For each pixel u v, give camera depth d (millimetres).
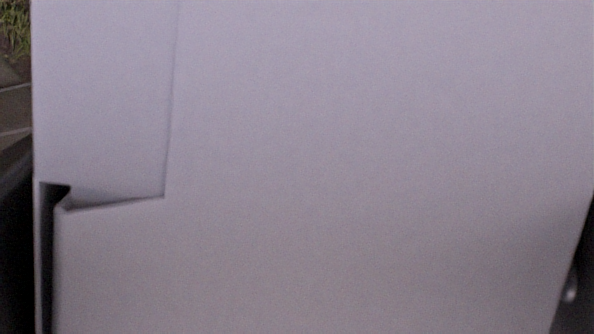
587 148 102
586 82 98
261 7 93
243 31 94
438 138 101
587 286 111
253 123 99
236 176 102
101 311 109
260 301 110
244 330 112
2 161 117
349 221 105
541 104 99
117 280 107
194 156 100
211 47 94
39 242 108
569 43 96
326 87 97
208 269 107
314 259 107
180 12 93
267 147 100
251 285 109
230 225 105
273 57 95
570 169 103
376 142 101
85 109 99
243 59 95
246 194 103
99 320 110
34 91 99
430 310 112
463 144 101
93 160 102
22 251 114
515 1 94
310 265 108
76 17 94
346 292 110
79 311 109
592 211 109
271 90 97
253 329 112
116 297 108
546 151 102
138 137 100
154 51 95
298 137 100
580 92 99
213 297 109
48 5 94
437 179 103
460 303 112
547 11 94
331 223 105
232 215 104
